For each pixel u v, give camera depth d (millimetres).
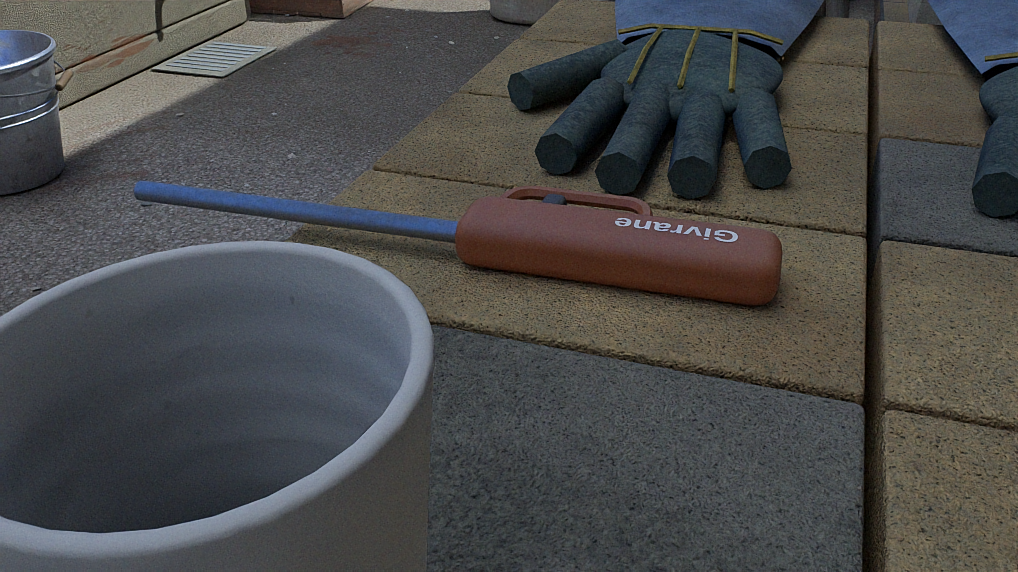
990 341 316
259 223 1628
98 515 175
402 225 368
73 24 2121
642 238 338
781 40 548
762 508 250
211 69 2356
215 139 1972
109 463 176
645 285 340
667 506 251
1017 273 355
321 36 2639
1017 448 269
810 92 535
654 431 278
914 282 350
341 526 124
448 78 2302
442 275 359
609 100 469
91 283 165
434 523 246
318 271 171
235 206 387
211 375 183
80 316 165
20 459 156
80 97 2178
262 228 1611
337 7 2775
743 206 408
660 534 242
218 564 114
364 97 2188
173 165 1854
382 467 127
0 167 1697
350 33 2660
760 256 326
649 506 251
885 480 261
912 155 454
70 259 1525
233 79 2316
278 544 117
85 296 165
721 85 474
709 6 606
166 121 2069
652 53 514
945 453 268
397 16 2814
